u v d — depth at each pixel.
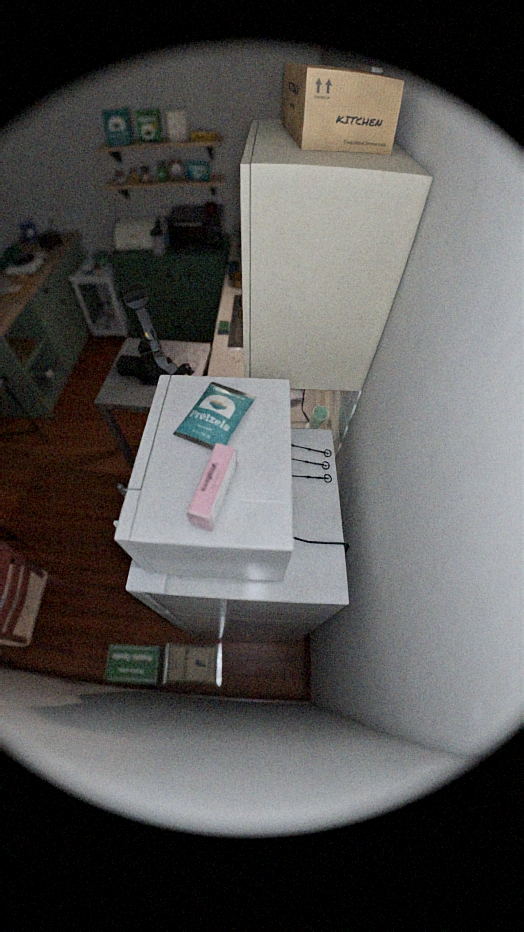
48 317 2.599
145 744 0.481
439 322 0.593
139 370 1.725
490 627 0.407
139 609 1.951
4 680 0.975
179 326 3.175
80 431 2.707
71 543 2.176
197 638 1.865
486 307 0.454
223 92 2.037
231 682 1.737
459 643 0.472
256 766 0.409
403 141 0.718
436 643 0.537
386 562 0.799
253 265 0.767
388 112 0.602
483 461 0.457
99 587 2.019
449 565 0.526
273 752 0.500
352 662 0.996
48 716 0.565
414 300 0.699
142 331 1.560
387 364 0.856
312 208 0.659
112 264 2.698
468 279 0.497
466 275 0.502
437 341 0.601
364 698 0.854
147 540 0.666
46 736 0.411
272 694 1.705
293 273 0.777
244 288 0.816
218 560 0.737
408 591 0.668
